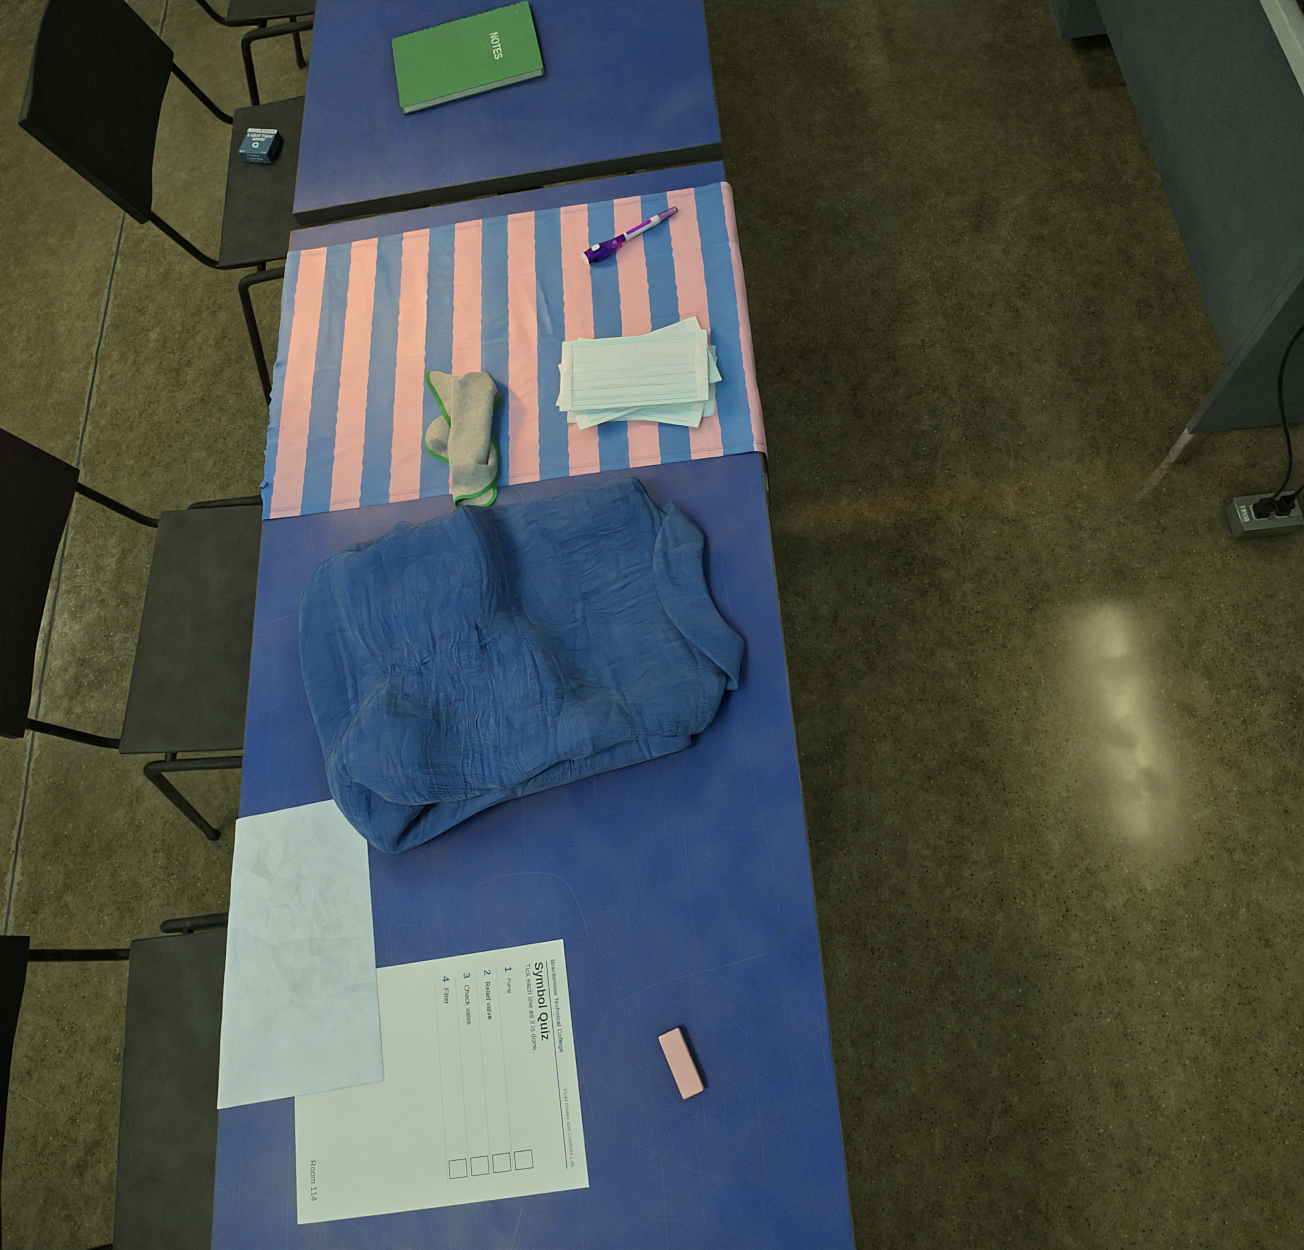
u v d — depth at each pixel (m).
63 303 2.260
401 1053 0.870
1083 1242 1.377
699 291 1.119
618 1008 0.862
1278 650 1.636
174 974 1.223
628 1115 0.831
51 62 1.384
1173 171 1.588
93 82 1.464
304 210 1.244
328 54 1.345
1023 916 1.542
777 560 1.806
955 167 2.073
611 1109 0.834
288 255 1.214
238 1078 0.879
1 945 1.088
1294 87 1.223
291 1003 0.896
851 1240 0.778
